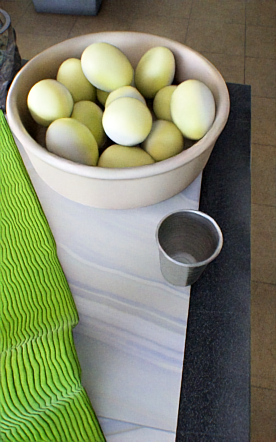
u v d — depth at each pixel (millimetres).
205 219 268
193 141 376
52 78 385
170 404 247
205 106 314
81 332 274
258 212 1241
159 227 261
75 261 307
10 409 203
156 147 318
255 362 968
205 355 267
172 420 242
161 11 1994
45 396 207
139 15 1969
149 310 284
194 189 351
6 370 203
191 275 267
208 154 328
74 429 235
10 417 207
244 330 277
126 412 244
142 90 381
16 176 356
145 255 311
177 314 282
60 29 1888
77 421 237
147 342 270
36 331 265
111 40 389
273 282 1097
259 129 1471
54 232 324
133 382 255
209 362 264
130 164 308
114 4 2036
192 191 350
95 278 299
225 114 315
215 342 272
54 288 290
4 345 261
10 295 287
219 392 253
